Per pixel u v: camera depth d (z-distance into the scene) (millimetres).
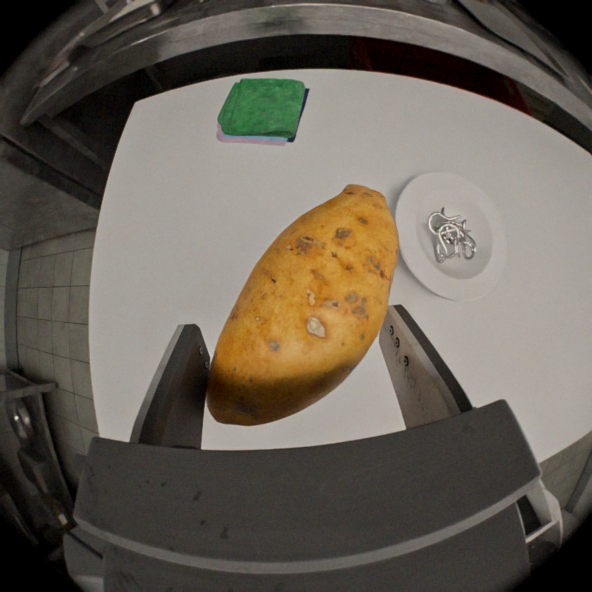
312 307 83
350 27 318
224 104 375
